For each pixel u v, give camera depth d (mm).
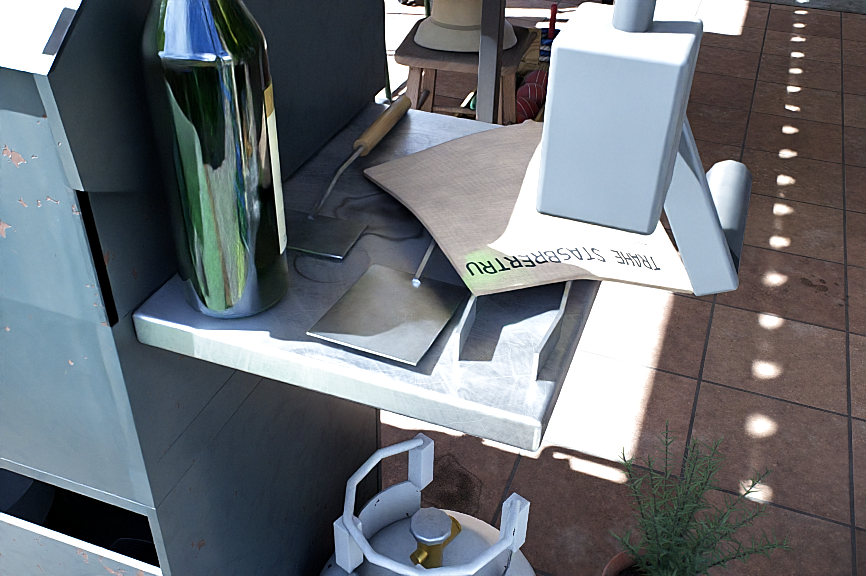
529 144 837
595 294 713
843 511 1618
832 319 2097
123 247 627
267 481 963
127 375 668
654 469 1689
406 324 636
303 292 677
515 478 1659
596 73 253
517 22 3783
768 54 3536
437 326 636
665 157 260
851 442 1765
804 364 1958
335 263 711
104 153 568
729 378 1912
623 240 744
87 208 582
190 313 652
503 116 2296
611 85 253
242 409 865
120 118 575
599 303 2125
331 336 617
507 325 650
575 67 254
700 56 3503
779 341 2023
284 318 650
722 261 345
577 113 261
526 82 3034
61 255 609
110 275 621
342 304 654
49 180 572
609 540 1548
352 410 1179
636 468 1689
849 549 1549
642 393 1864
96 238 597
